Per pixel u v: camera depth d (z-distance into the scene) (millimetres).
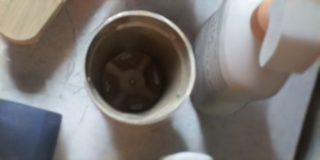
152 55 569
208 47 484
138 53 579
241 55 413
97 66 540
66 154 552
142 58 576
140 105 568
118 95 565
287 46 338
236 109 514
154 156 556
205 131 565
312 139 599
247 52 410
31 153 525
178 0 596
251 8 414
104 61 561
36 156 525
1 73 568
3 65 570
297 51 340
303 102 577
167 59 545
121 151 556
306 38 336
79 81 570
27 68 571
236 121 569
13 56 573
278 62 353
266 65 360
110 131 560
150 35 533
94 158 553
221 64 428
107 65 571
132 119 482
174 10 593
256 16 389
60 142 555
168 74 552
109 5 591
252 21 399
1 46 575
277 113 573
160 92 569
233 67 417
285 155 563
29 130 529
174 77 532
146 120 479
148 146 558
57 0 544
